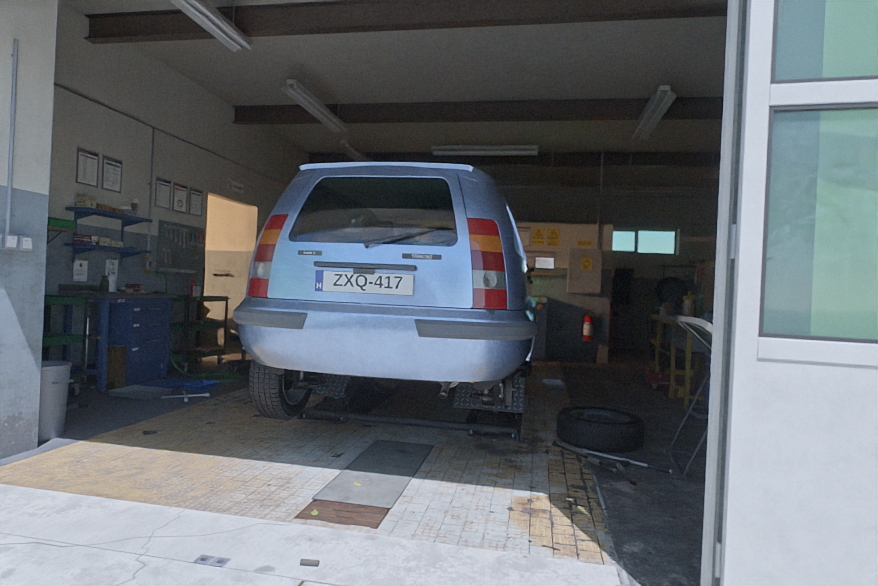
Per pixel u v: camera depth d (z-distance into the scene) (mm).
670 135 7628
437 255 2657
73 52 4766
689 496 2868
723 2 3925
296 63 5731
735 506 1565
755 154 1562
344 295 2714
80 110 4865
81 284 4962
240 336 2950
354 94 6578
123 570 1894
